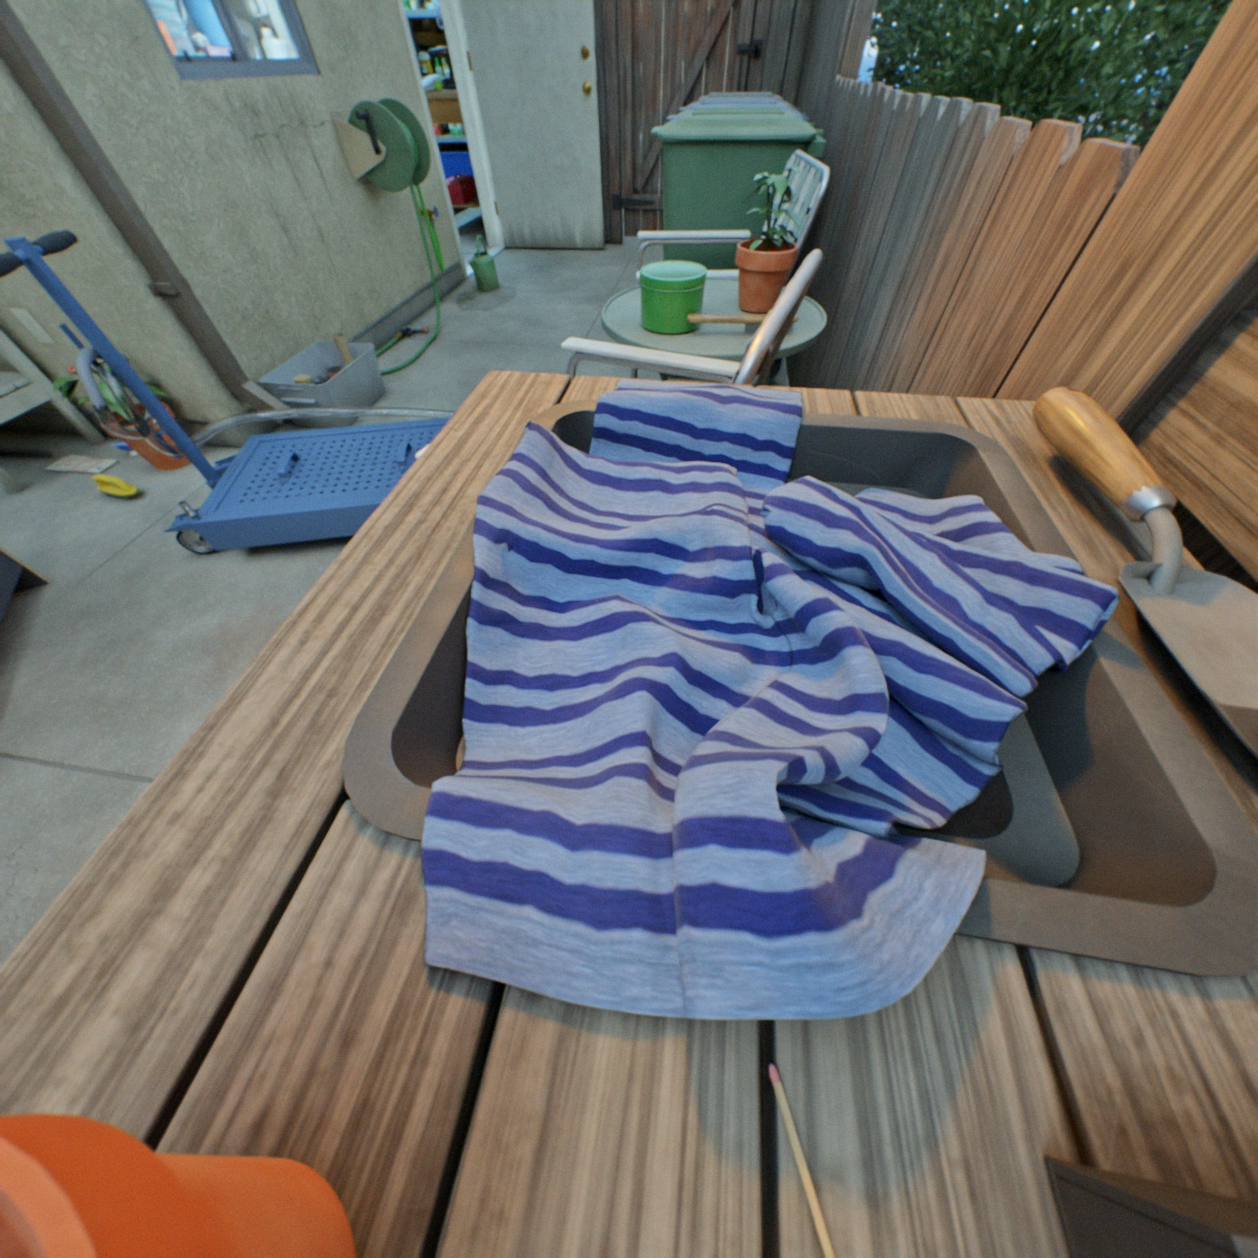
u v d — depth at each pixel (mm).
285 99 1978
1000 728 206
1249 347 277
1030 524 290
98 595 1454
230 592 1456
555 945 153
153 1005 149
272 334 2043
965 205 757
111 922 164
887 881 157
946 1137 129
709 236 1761
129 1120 133
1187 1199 108
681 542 299
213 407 1871
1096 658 227
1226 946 153
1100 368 363
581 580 303
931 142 921
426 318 2989
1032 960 155
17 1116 74
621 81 3380
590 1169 126
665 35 3210
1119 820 201
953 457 362
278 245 2022
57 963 157
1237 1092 134
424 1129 131
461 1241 119
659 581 302
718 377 1023
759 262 1120
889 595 245
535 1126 131
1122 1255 104
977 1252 117
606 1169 126
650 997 146
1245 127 353
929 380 814
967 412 389
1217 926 156
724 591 276
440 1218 128
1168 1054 139
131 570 1525
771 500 289
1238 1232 88
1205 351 302
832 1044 142
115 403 1661
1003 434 366
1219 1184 123
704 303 1286
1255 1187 123
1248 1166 125
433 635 239
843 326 1403
